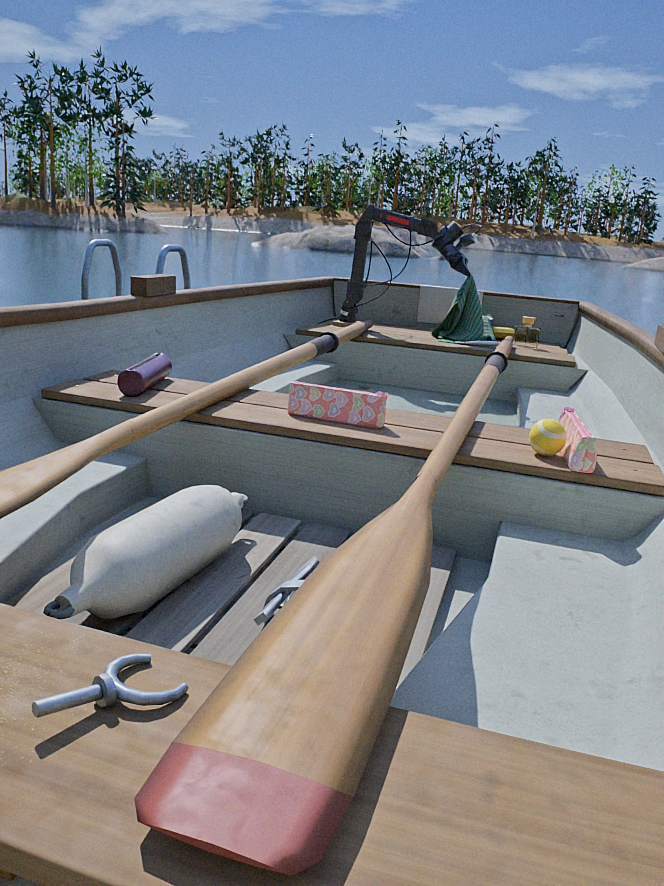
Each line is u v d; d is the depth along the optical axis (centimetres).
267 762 46.1
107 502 133.0
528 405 216.2
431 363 250.5
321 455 132.3
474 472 124.2
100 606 90.9
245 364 236.5
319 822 42.1
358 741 49.3
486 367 187.6
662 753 63.2
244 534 126.5
